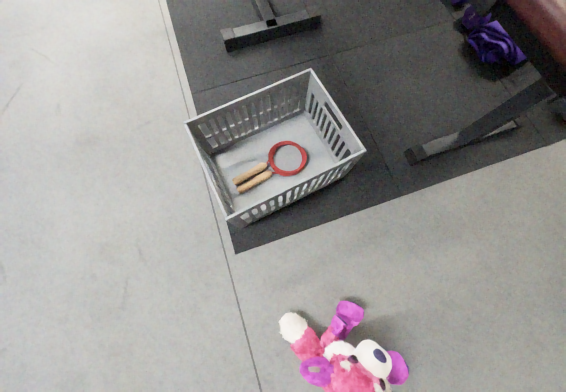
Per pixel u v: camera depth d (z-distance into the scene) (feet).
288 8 3.347
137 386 2.075
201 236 2.448
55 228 2.477
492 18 3.278
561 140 2.751
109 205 2.547
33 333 2.197
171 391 2.063
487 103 2.880
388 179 2.603
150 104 2.914
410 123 2.804
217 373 2.100
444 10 3.324
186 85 2.993
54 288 2.309
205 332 2.194
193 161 2.692
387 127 2.790
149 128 2.817
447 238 2.433
